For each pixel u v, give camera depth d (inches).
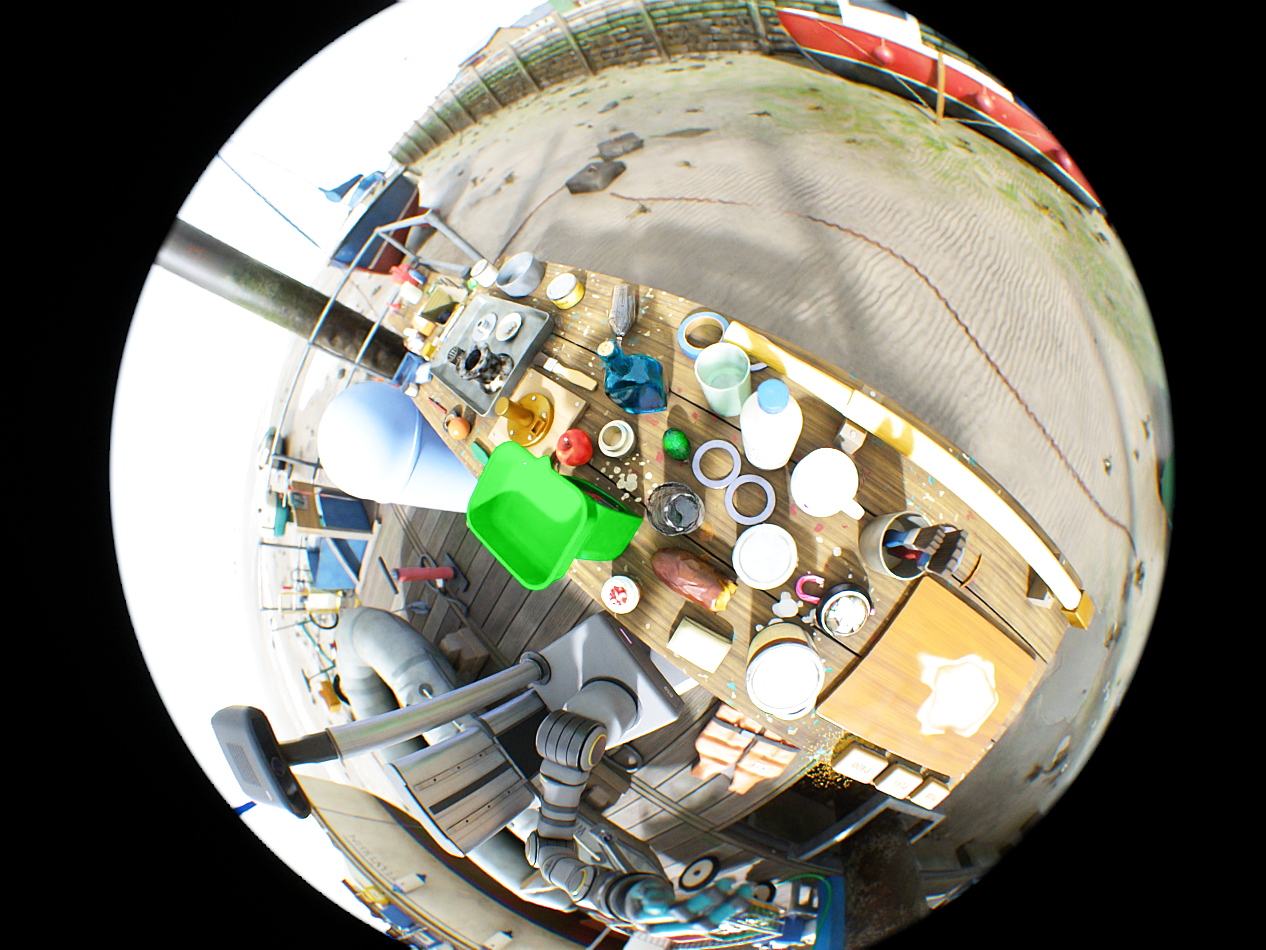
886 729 13.27
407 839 45.72
